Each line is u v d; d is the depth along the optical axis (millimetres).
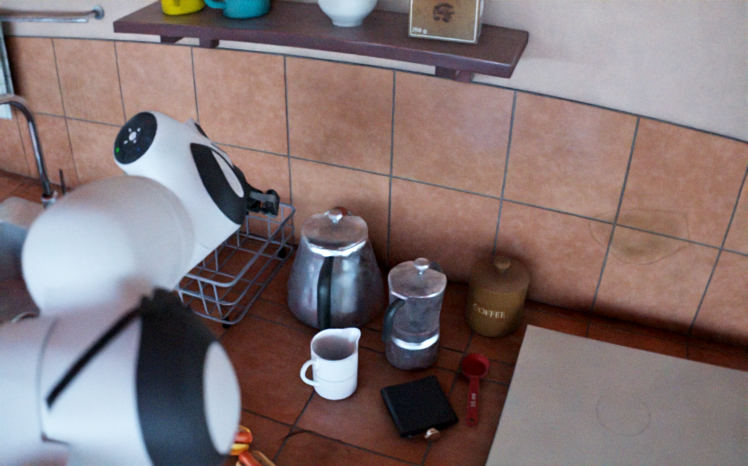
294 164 1228
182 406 338
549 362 981
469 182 1117
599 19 895
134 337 359
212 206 708
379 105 1099
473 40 871
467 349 1100
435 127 1084
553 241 1118
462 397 1009
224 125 1237
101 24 1220
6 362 342
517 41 898
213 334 394
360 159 1171
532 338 1026
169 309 383
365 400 1002
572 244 1108
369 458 909
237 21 958
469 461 904
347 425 960
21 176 1566
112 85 1285
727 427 850
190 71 1196
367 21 953
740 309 1044
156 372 342
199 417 344
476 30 862
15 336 357
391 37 889
